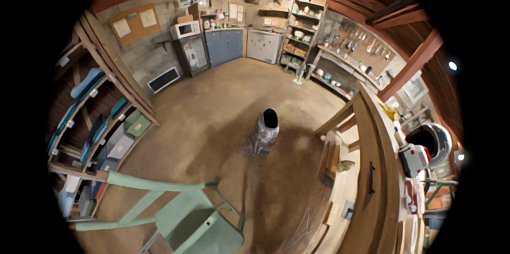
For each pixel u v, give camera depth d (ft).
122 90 1.098
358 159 3.124
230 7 3.809
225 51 5.704
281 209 2.136
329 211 1.573
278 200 2.277
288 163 2.897
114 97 1.215
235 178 2.523
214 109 3.802
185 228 0.747
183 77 5.272
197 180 2.334
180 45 3.078
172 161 2.478
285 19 4.407
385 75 2.512
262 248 1.423
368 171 0.690
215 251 0.636
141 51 2.053
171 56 3.882
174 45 3.295
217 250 0.651
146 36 1.725
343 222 1.700
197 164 2.583
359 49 2.944
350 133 3.962
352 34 2.546
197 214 0.910
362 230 0.294
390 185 0.266
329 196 1.849
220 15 3.439
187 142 2.910
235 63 6.729
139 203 0.374
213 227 0.849
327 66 5.685
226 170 2.615
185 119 3.403
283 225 1.871
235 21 5.265
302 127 3.745
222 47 5.243
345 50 3.751
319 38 4.374
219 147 2.967
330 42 4.099
